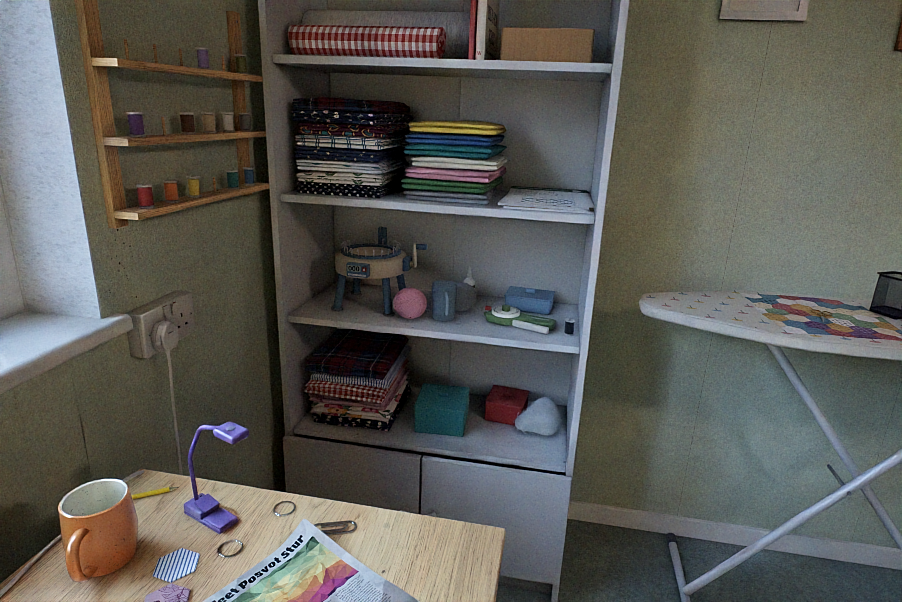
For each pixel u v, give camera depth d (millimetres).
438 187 1353
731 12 1399
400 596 693
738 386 1695
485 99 1553
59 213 913
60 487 910
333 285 1754
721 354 1676
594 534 1861
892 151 1438
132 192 1004
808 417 1684
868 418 1652
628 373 1747
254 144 1382
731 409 1720
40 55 837
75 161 881
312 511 834
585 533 1864
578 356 1402
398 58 1244
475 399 1797
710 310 1361
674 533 1868
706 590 1656
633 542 1833
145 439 1098
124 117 969
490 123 1452
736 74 1451
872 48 1380
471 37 1239
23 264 957
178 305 1104
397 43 1270
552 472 1864
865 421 1656
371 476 1551
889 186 1463
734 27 1421
